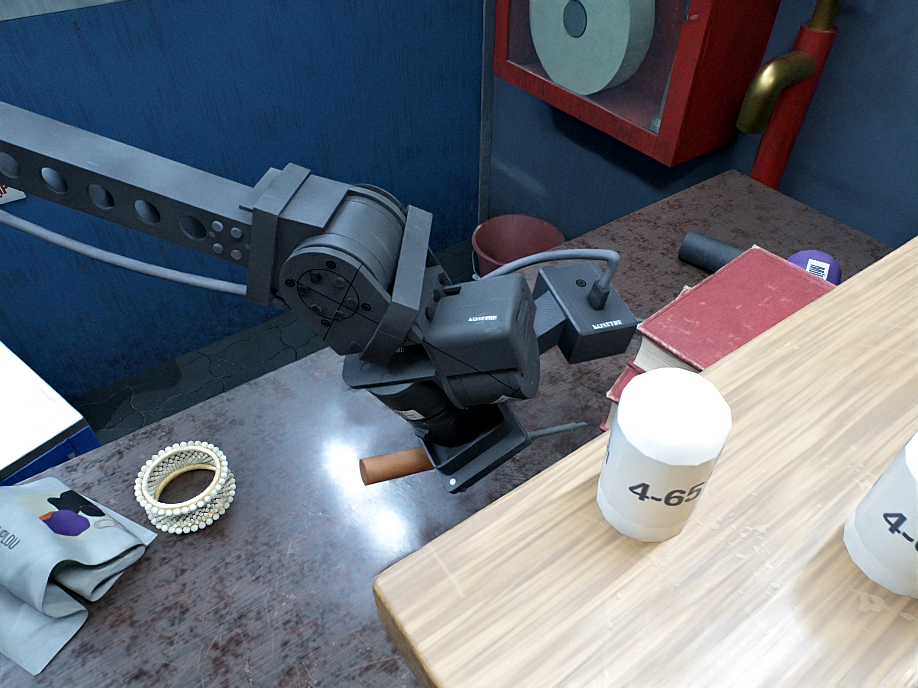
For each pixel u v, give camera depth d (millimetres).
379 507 577
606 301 437
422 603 128
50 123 367
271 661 481
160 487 583
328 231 349
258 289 373
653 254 858
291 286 355
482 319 361
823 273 716
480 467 461
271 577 528
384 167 1973
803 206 948
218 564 536
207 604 512
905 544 122
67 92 1377
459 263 2277
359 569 534
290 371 698
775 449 156
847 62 1160
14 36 1271
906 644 123
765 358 179
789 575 133
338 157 1858
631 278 820
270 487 591
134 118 1484
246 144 1675
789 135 1205
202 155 1625
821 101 1224
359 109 1809
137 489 550
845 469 152
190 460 590
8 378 806
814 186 1303
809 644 123
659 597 129
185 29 1440
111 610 508
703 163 1499
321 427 642
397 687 468
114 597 515
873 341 184
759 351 181
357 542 552
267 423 645
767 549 137
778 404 167
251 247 357
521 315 372
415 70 1843
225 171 1684
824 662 121
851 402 167
